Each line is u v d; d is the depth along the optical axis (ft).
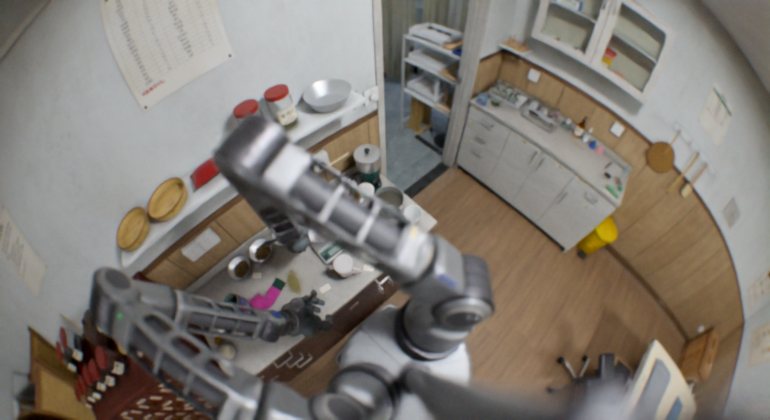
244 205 3.560
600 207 5.009
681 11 1.369
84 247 1.712
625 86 3.554
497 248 7.037
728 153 1.828
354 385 1.517
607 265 6.478
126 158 1.860
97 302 0.769
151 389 1.890
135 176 2.047
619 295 5.880
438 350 1.825
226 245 3.733
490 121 6.363
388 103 10.896
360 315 5.132
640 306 5.539
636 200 5.176
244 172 1.099
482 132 6.808
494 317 5.962
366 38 3.208
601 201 4.913
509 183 7.105
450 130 7.649
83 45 0.751
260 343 3.266
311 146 3.844
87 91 1.102
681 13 1.416
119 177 1.879
